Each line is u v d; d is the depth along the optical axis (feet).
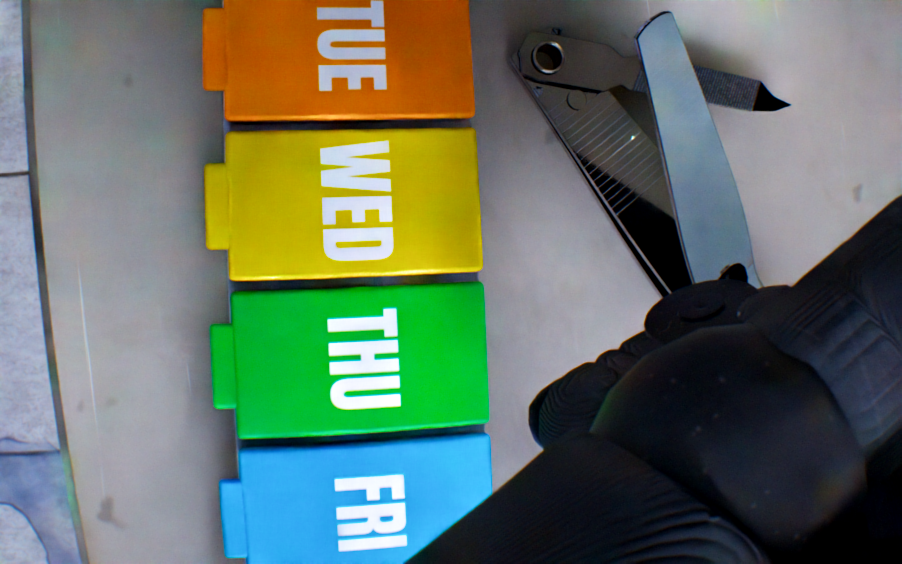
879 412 0.202
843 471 0.195
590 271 0.640
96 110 0.595
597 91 0.642
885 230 0.228
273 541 0.495
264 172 0.526
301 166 0.530
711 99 0.651
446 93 0.552
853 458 0.198
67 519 3.143
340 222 0.530
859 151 0.697
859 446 0.201
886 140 0.705
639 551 0.182
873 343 0.209
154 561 0.556
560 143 0.645
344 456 0.510
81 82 0.595
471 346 0.533
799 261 0.673
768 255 0.668
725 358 0.213
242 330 0.510
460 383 0.528
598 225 0.646
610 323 0.637
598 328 0.635
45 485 3.149
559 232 0.640
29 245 3.278
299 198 0.527
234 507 0.495
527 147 0.645
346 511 0.505
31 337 3.228
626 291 0.643
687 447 0.200
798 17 0.704
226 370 0.507
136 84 0.602
